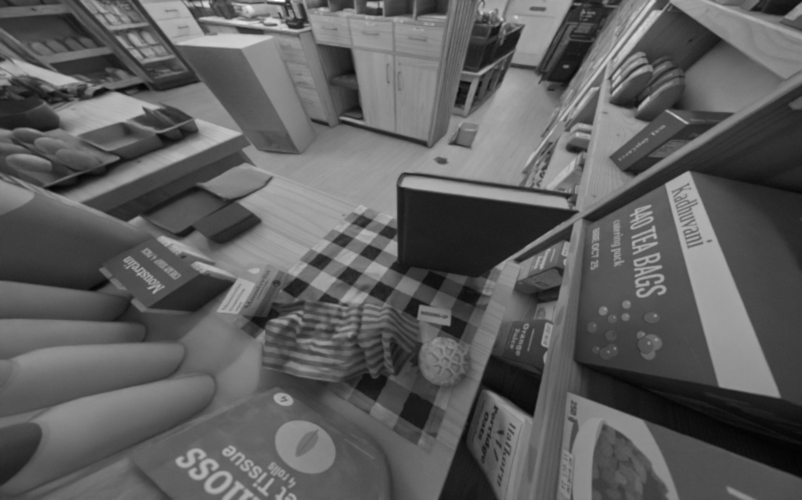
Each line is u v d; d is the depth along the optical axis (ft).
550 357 0.823
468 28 4.721
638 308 0.666
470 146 6.937
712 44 2.276
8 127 1.557
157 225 1.263
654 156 1.399
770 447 0.653
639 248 0.784
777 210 0.646
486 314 1.017
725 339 0.456
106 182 1.339
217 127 1.806
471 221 0.616
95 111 1.957
